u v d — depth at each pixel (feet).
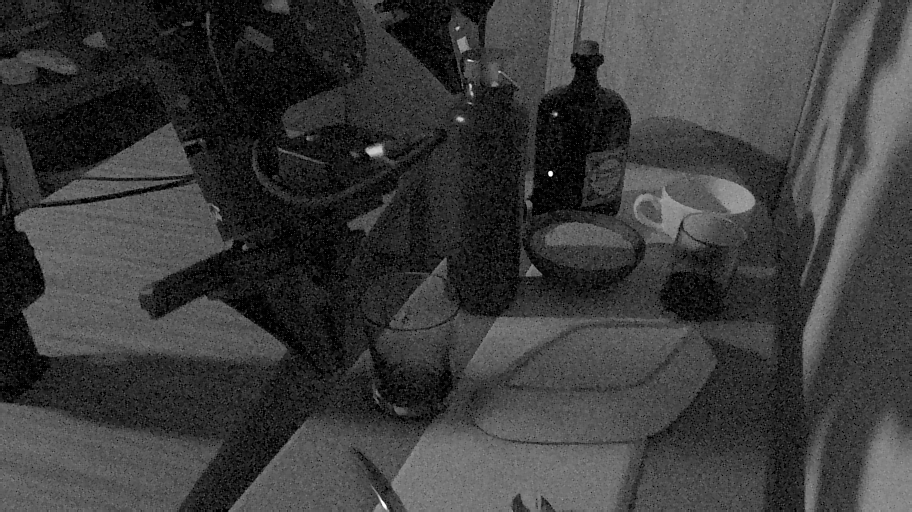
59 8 5.699
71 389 1.946
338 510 1.540
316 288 1.345
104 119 5.483
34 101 3.691
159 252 2.611
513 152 1.920
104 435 1.799
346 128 1.141
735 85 3.817
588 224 2.490
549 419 1.724
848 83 2.444
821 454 1.604
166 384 1.979
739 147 3.973
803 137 3.434
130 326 2.210
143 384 1.976
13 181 3.912
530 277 2.392
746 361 2.028
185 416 1.871
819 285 2.140
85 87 3.943
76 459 1.724
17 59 4.150
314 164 1.018
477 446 1.711
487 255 2.068
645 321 2.037
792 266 2.806
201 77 1.104
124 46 1.099
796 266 2.700
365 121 7.151
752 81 3.770
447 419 1.792
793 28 3.559
